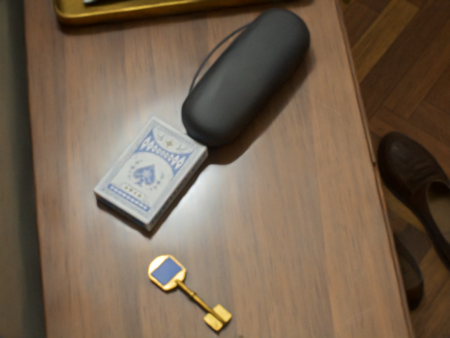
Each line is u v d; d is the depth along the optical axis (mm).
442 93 2013
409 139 1936
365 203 1019
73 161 1051
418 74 2033
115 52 1104
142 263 1001
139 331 973
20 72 1194
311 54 1093
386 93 2017
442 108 1999
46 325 979
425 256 1872
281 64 1048
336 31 1104
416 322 1820
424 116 1993
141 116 1070
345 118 1059
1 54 1082
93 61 1100
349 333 964
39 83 1091
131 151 1034
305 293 982
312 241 1004
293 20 1067
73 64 1100
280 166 1039
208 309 973
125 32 1114
